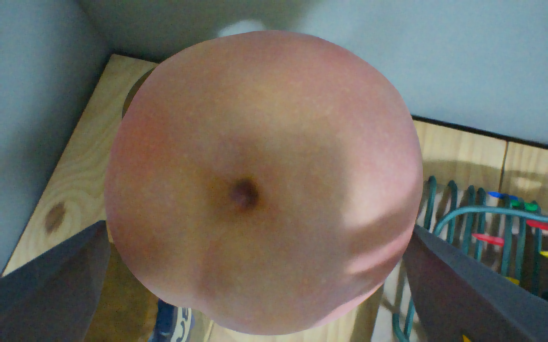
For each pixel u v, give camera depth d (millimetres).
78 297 107
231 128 93
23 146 398
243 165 98
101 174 419
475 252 331
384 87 105
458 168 385
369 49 353
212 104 94
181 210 96
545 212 345
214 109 94
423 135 399
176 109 98
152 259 99
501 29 294
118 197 102
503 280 96
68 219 407
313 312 100
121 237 103
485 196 350
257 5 347
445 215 331
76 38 427
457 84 359
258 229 97
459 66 339
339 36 350
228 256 97
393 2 302
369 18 322
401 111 105
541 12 273
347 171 89
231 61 99
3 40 351
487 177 380
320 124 89
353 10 320
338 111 91
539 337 78
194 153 97
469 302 94
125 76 454
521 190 374
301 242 92
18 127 387
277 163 91
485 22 293
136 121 105
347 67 100
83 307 110
